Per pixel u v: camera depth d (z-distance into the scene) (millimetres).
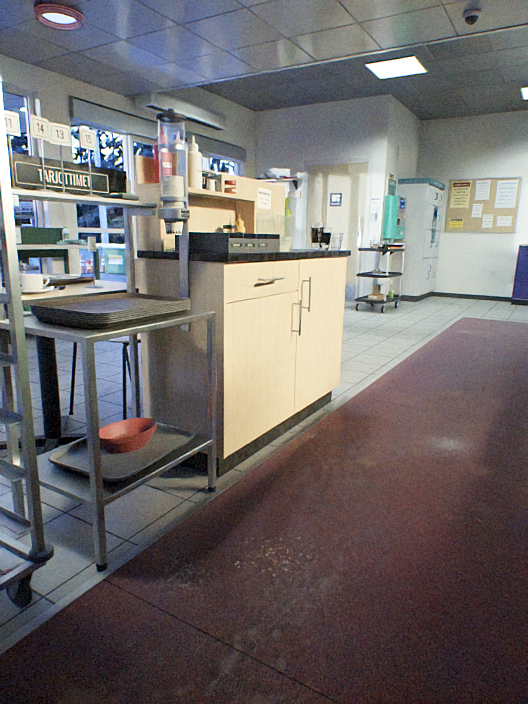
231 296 1824
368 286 7484
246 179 2523
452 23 3599
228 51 4204
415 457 2213
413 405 2912
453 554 1532
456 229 8309
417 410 2827
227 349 1849
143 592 1343
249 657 1142
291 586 1377
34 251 4874
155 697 1038
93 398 1308
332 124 7302
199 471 2041
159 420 2080
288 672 1104
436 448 2314
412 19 3527
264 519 1702
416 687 1073
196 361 1911
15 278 1084
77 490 1441
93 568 1435
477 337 5026
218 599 1322
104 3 3376
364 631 1224
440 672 1112
